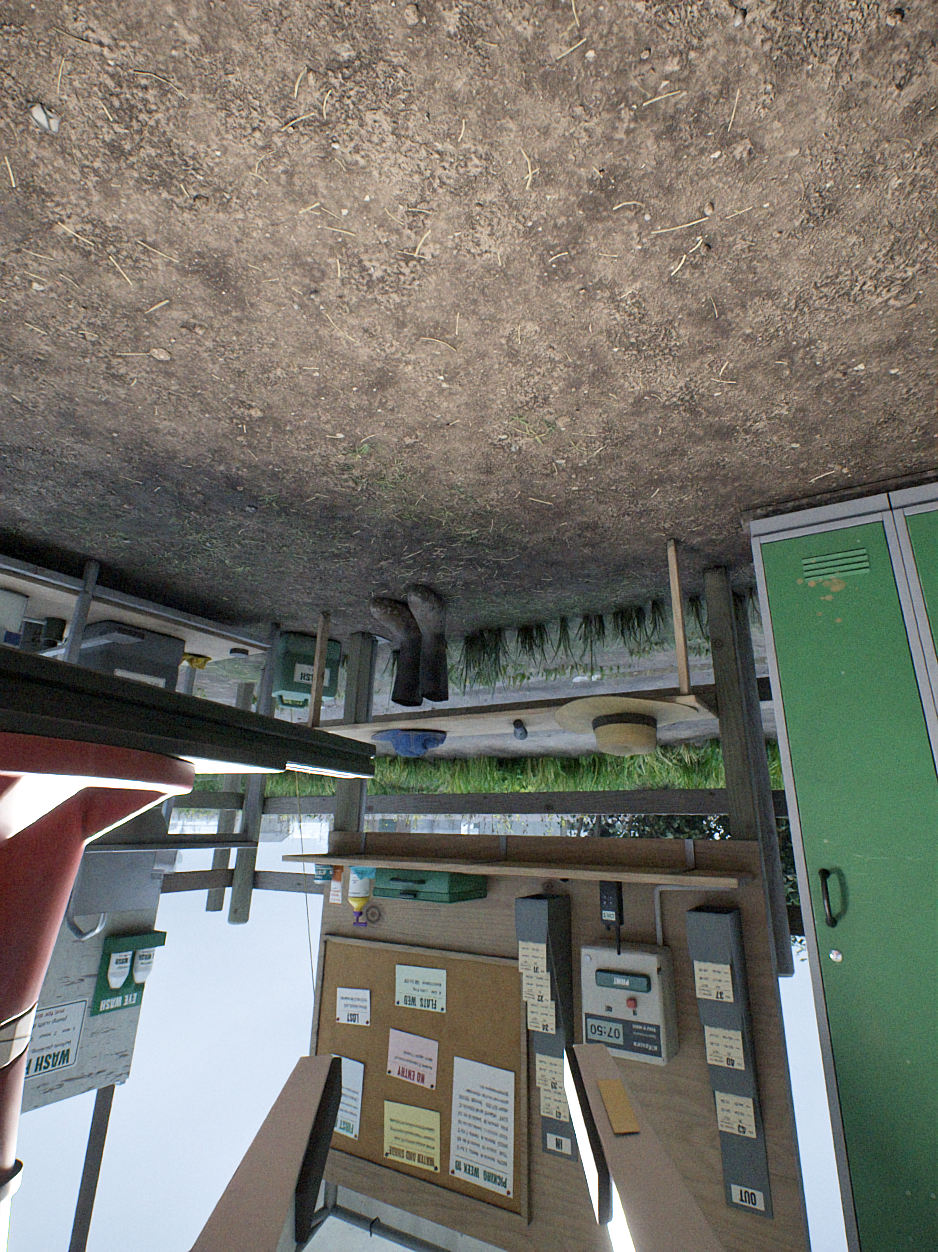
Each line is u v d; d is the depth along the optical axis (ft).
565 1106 5.550
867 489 4.812
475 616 8.077
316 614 8.066
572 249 2.905
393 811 9.038
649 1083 5.350
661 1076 5.320
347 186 2.632
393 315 3.294
